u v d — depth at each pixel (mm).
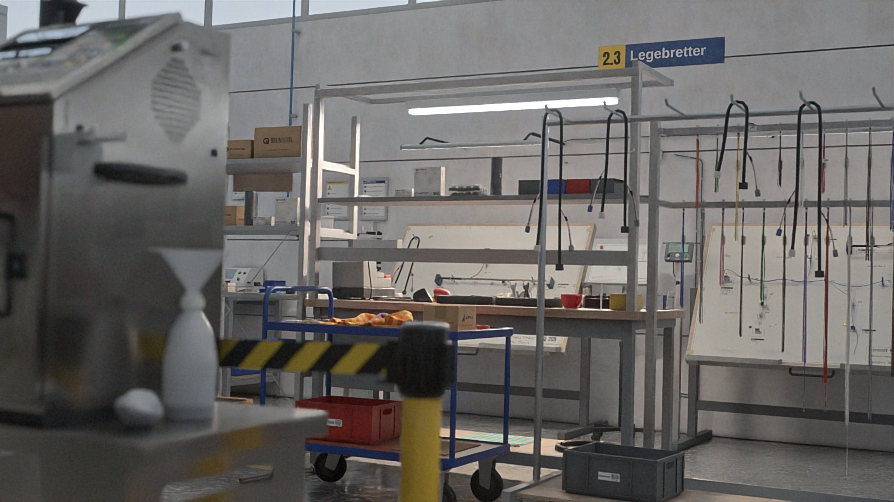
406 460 1665
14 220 1532
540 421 4626
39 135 1540
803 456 6615
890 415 6444
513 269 7649
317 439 4988
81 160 1567
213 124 1817
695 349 6751
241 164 5990
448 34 8482
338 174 8911
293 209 5819
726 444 7034
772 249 6913
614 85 5504
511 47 8224
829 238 4743
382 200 5538
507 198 5210
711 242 7121
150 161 1692
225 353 1866
